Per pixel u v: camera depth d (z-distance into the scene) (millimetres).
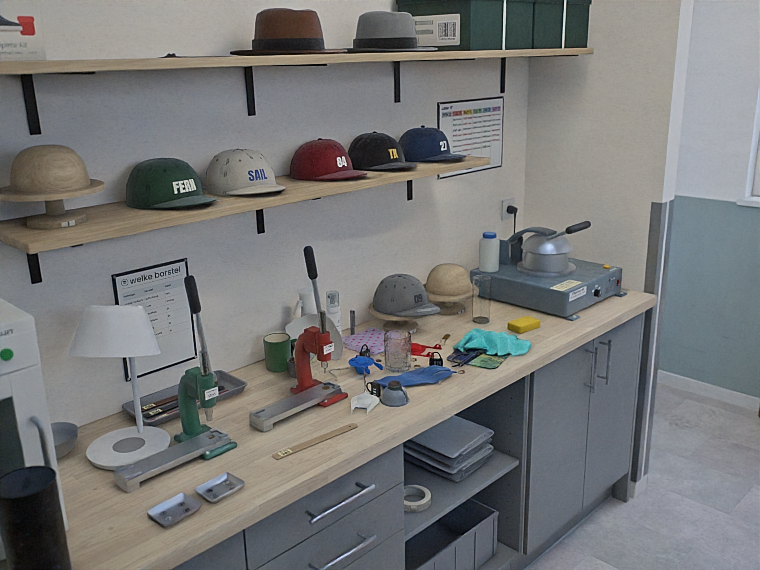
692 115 3699
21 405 1325
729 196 3662
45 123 1694
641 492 3132
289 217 2254
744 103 3517
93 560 1380
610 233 2895
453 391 2027
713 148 3664
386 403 1954
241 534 1574
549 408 2434
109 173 1824
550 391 2416
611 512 3002
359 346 2331
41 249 1466
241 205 1784
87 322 1613
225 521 1485
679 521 2936
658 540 2826
